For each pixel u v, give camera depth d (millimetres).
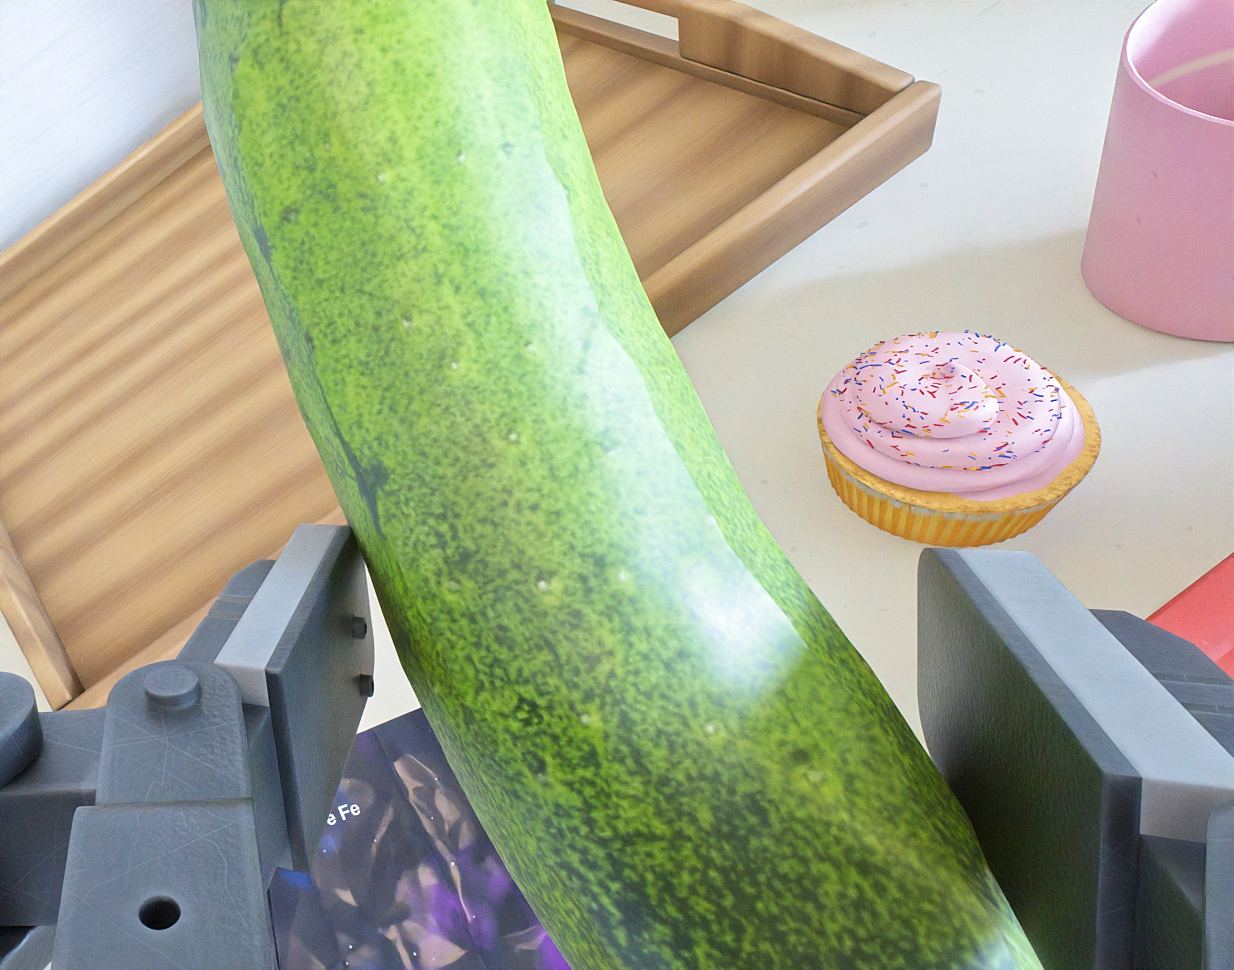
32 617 405
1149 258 278
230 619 104
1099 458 283
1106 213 285
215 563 405
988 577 79
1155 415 282
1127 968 60
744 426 339
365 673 114
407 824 316
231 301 496
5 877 83
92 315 546
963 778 81
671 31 467
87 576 435
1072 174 334
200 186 569
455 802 313
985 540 281
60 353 540
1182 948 54
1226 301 272
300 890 320
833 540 304
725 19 397
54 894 83
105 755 76
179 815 60
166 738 77
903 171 366
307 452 416
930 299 333
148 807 62
